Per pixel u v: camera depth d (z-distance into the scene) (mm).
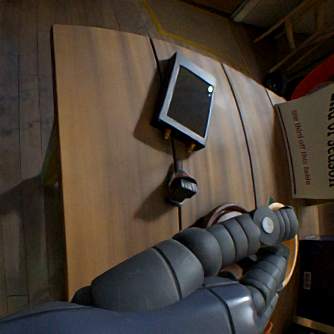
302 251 327
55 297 1002
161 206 287
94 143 273
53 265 997
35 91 964
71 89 268
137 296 74
